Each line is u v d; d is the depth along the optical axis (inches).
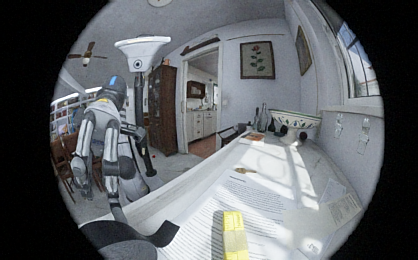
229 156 11.31
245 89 43.82
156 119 69.65
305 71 20.19
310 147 12.91
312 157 9.47
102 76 52.63
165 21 26.64
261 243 2.18
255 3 14.87
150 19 19.96
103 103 2.26
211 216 4.12
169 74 61.82
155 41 10.21
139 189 12.31
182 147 80.43
